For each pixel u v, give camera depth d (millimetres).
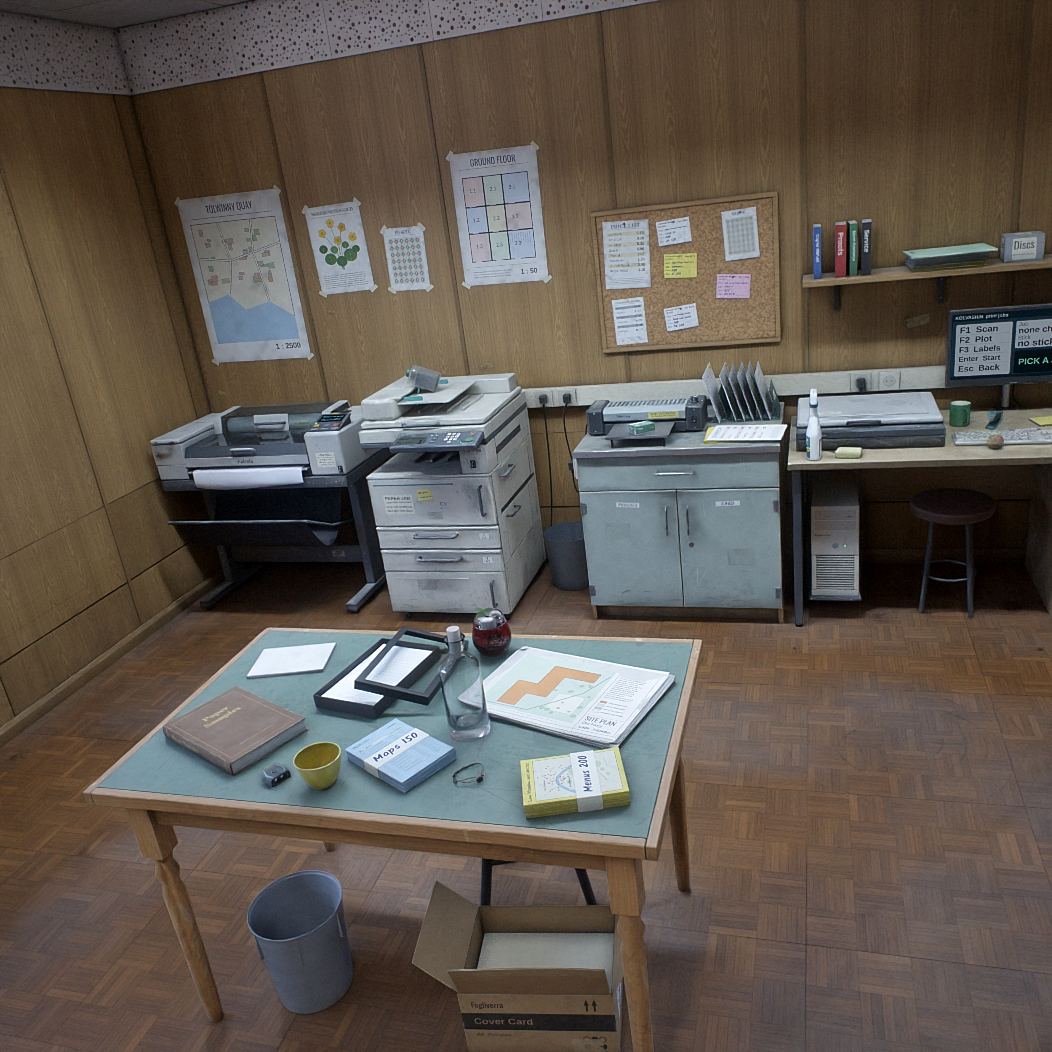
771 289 4027
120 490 4416
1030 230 3687
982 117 3585
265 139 4407
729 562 3860
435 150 4203
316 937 2246
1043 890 2417
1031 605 3821
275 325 4771
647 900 2549
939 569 4230
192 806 1959
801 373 4136
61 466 4072
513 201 4198
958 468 4047
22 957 2630
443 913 2248
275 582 5041
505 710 2122
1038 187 3623
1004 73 3512
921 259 3633
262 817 1912
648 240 4088
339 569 5107
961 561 4254
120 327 4426
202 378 5033
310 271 4604
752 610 3992
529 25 3900
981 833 2636
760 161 3858
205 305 4839
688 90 3830
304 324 4724
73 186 4152
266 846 2960
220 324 4858
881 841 2654
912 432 3559
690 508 3816
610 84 3902
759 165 3865
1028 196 3644
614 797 1767
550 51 3917
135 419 4518
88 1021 2389
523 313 4388
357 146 4298
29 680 3896
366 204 4393
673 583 3969
